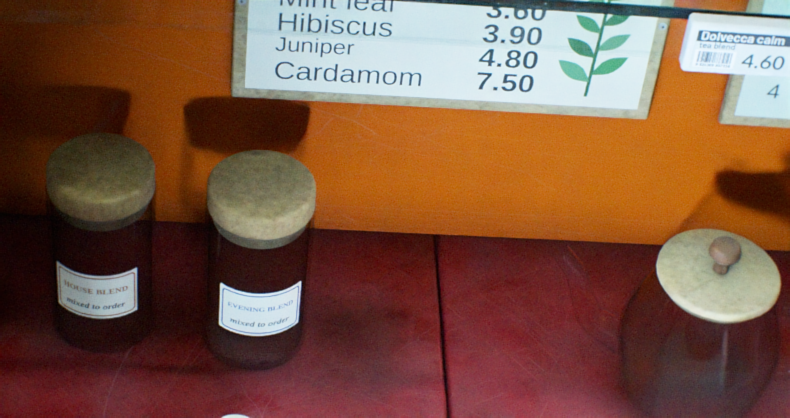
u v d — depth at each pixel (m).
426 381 1.243
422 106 1.268
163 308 1.273
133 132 1.284
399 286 1.314
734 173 1.330
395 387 1.236
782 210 1.356
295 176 1.177
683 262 1.195
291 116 1.279
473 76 1.251
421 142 1.299
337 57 1.236
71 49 1.232
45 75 1.247
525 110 1.273
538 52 1.239
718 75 1.267
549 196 1.339
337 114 1.279
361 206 1.339
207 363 1.236
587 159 1.316
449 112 1.282
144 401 1.203
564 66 1.247
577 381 1.257
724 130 1.301
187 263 1.311
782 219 1.363
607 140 1.304
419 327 1.283
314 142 1.296
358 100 1.262
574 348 1.282
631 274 1.349
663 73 1.264
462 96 1.262
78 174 1.157
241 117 1.278
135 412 1.195
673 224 1.362
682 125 1.297
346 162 1.310
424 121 1.286
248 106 1.272
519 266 1.343
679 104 1.284
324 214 1.343
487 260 1.345
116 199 1.143
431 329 1.283
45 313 1.257
